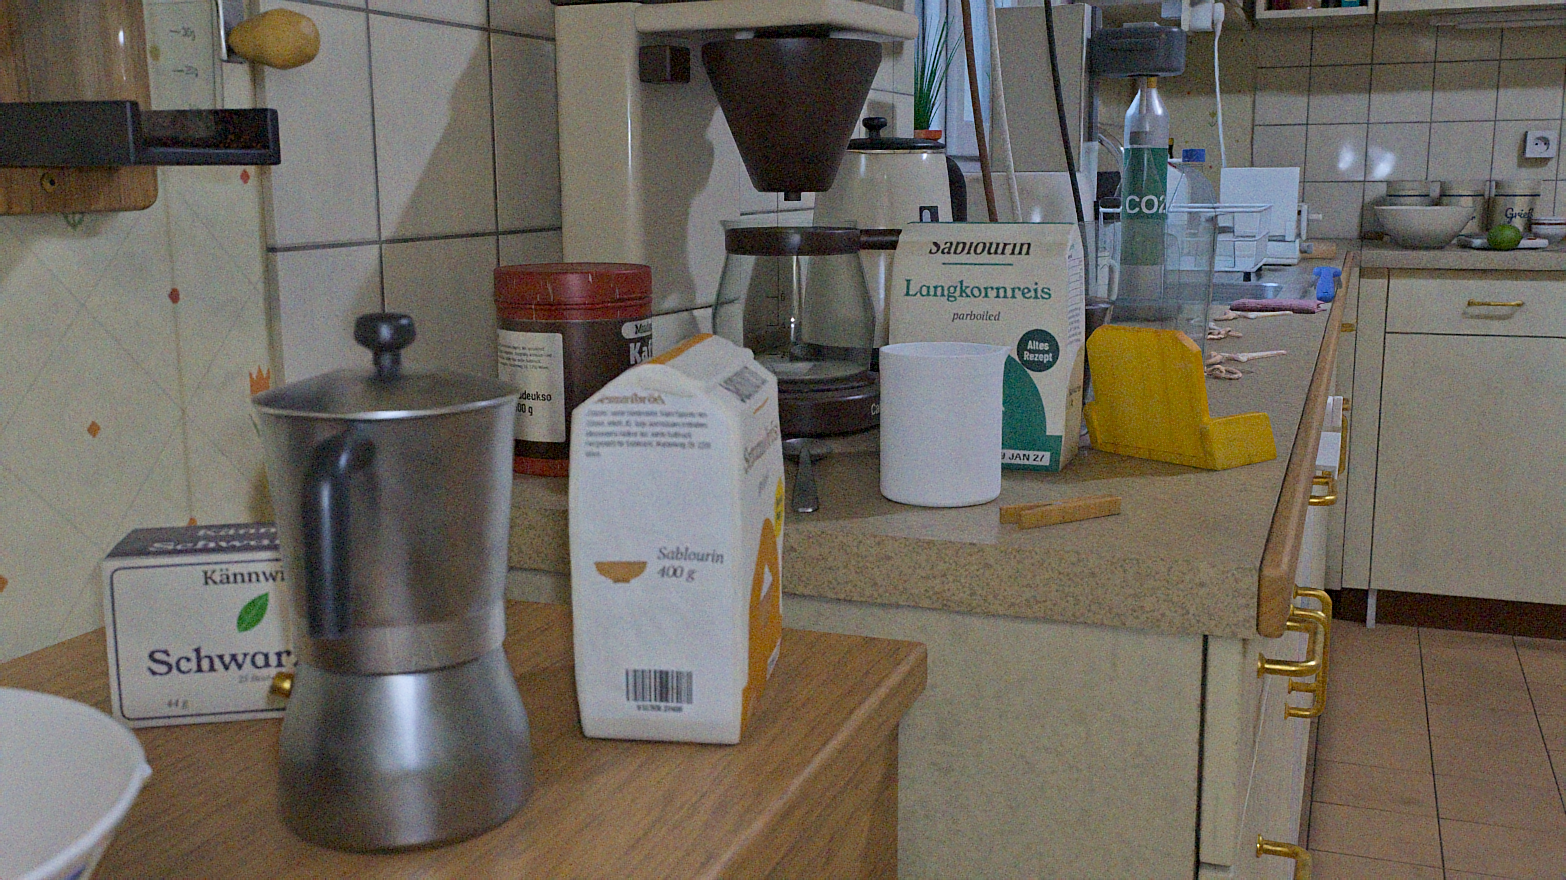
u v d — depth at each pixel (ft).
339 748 1.749
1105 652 2.641
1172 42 6.210
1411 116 13.063
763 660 2.241
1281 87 13.381
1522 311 11.281
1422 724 10.009
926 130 7.581
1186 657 2.593
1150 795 2.655
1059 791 2.712
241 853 1.767
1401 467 11.749
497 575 1.818
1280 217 10.078
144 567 2.128
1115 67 6.287
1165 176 6.926
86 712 1.403
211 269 2.931
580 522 2.039
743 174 5.322
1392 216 11.594
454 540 1.742
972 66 3.977
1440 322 11.484
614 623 2.066
